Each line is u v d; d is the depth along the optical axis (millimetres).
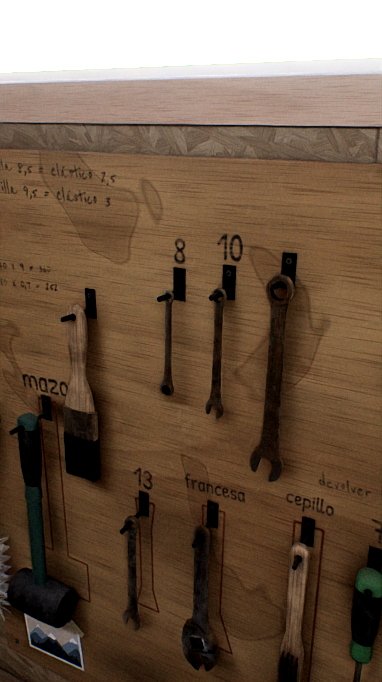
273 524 683
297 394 616
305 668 727
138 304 680
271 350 577
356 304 556
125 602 856
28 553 935
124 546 820
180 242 628
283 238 571
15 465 882
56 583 854
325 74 527
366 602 602
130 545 757
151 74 680
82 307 722
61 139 685
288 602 655
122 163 632
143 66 682
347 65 577
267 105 555
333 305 567
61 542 885
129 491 781
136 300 679
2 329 804
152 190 625
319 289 569
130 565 767
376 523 617
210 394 627
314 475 636
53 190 688
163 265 647
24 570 878
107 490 801
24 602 844
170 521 762
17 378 820
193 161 592
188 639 746
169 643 837
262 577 716
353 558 644
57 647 976
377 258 534
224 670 799
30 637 1006
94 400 761
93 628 913
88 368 749
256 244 586
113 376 732
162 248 641
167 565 790
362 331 561
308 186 544
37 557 832
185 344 665
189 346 663
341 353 578
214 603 769
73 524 859
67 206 686
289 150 562
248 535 706
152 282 661
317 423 615
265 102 555
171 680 860
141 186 630
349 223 536
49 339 766
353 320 562
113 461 779
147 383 709
